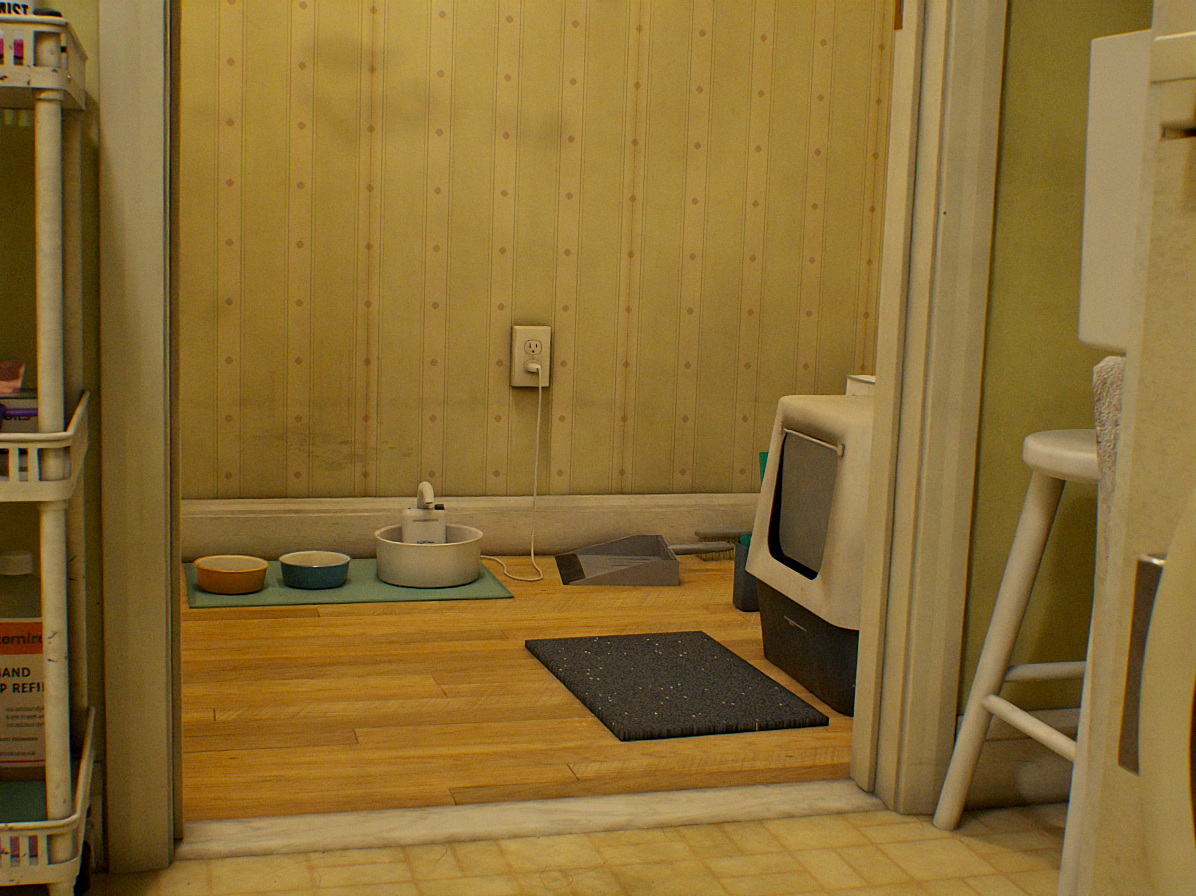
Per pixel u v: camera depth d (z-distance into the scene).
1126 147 0.911
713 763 1.940
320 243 2.914
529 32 2.959
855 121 3.164
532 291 3.038
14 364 1.390
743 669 2.317
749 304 3.163
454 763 1.906
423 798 1.786
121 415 1.481
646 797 1.804
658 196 3.077
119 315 1.466
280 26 2.834
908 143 1.728
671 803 1.787
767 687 2.230
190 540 2.920
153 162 1.458
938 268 1.696
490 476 3.072
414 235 2.959
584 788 1.839
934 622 1.758
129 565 1.505
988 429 1.754
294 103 2.862
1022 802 1.827
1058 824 1.772
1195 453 0.821
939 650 1.763
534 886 1.560
